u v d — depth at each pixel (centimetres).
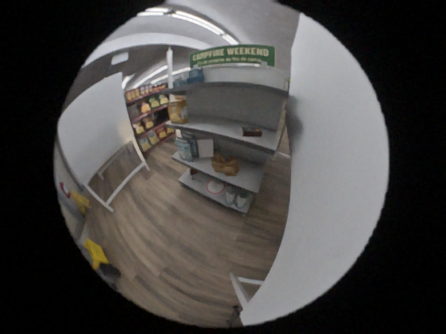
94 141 44.7
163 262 53.2
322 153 19.8
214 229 90.6
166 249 66.5
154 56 116.0
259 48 33.8
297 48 26.3
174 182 134.6
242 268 56.1
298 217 22.0
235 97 67.1
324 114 18.7
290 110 79.2
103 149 60.5
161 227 85.2
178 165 159.9
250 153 92.3
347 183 7.3
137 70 158.7
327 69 8.2
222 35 85.0
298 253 11.4
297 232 18.0
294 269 7.9
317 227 11.3
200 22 36.7
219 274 51.5
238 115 75.6
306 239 12.4
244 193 90.0
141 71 183.1
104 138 58.8
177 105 61.9
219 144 103.4
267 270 49.3
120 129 78.6
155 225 85.4
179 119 69.5
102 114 45.4
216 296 27.6
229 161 85.4
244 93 62.1
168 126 77.5
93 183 99.4
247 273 50.6
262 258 62.0
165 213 99.3
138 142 158.6
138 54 73.0
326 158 17.2
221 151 104.7
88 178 38.8
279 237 77.0
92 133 39.1
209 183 112.3
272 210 103.7
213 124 70.5
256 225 92.1
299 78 43.5
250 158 95.6
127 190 113.6
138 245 58.8
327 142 17.4
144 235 71.8
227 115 79.9
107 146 65.8
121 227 66.7
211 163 88.3
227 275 50.5
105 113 49.2
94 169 49.3
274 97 53.9
